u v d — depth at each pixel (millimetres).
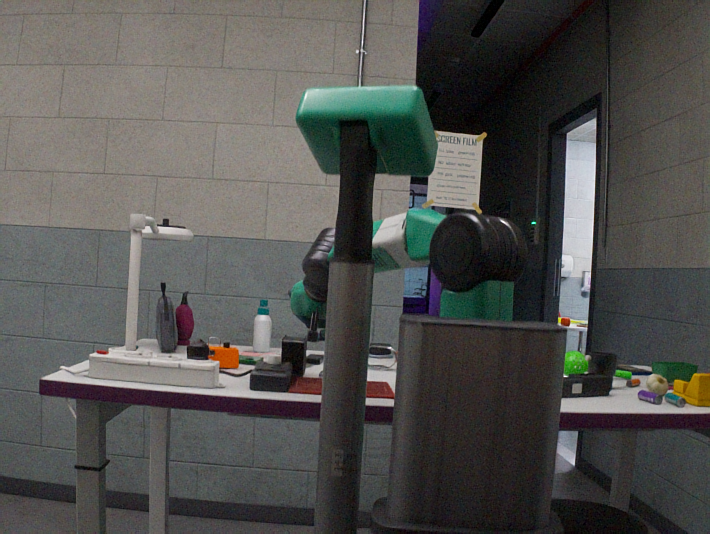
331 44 2971
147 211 2944
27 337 2925
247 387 1267
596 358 1465
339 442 850
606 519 1435
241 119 2958
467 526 778
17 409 2923
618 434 1905
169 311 1636
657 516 2994
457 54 5555
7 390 2921
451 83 6443
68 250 2932
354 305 851
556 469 4068
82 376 1225
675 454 2920
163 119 2946
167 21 2946
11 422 2922
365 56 2976
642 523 1434
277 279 2963
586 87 4345
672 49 3138
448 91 6740
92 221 2935
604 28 4030
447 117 7873
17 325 2923
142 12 2942
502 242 936
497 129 6770
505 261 940
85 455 1219
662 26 3240
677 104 3096
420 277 17459
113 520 2781
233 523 2908
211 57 2953
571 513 1474
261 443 2961
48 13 2926
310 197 2968
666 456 3003
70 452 2931
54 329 2929
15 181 2923
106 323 2938
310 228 2968
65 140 2931
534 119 5515
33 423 2925
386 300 2979
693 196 2933
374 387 1332
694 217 2918
